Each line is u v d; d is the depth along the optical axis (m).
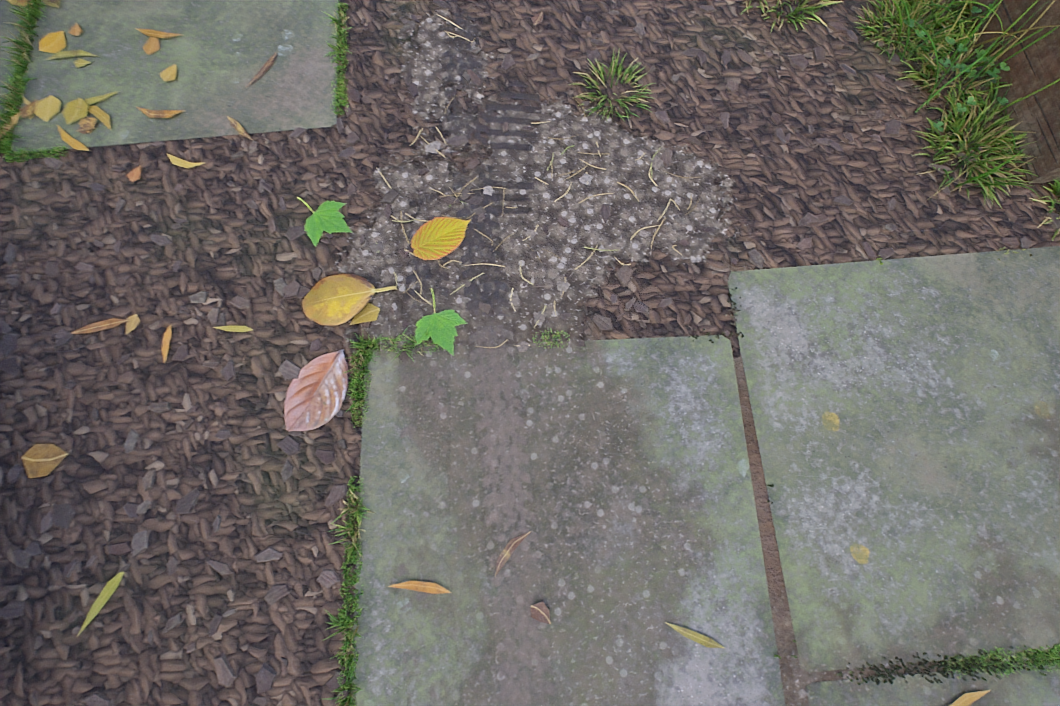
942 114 0.727
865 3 0.807
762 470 0.627
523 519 0.612
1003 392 0.647
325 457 0.634
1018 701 0.560
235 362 0.668
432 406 0.648
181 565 0.605
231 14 0.810
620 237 0.707
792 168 0.733
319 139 0.752
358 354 0.666
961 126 0.737
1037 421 0.637
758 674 0.569
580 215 0.717
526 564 0.600
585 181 0.728
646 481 0.623
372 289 0.676
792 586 0.592
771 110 0.758
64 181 0.738
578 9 0.809
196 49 0.793
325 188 0.732
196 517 0.619
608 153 0.740
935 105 0.758
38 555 0.609
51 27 0.807
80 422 0.650
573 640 0.579
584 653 0.576
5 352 0.671
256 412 0.651
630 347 0.666
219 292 0.693
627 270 0.692
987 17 0.753
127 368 0.667
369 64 0.786
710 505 0.615
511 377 0.657
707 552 0.602
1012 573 0.593
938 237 0.703
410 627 0.585
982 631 0.578
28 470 0.632
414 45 0.793
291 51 0.791
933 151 0.738
